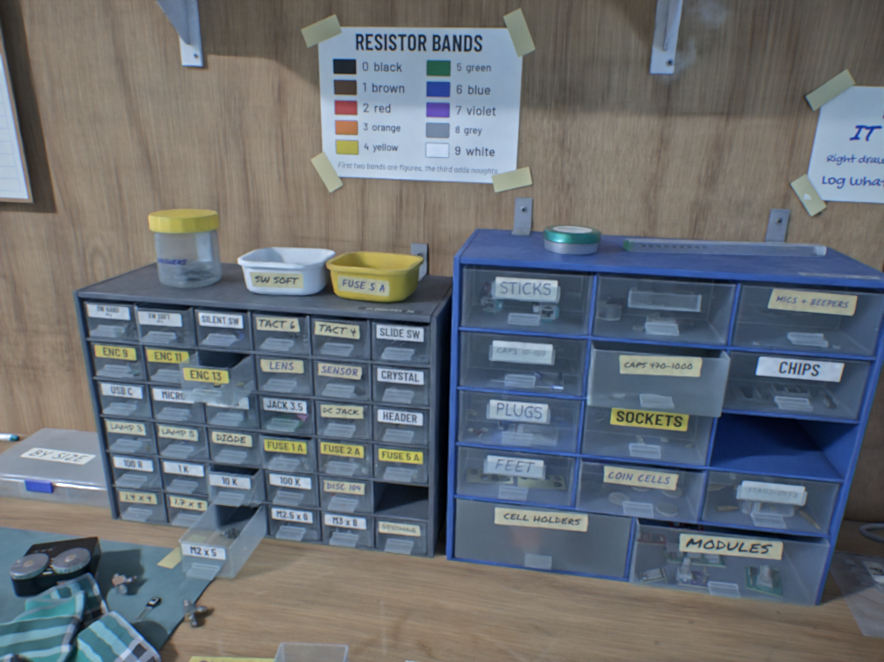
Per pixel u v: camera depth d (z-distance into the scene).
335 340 0.639
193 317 0.603
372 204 0.701
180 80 0.689
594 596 0.603
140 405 0.676
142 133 0.715
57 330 0.815
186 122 0.703
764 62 0.601
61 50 0.699
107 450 0.667
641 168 0.648
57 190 0.753
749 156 0.629
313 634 0.550
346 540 0.667
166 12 0.627
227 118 0.695
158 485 0.681
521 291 0.545
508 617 0.574
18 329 0.823
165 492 0.673
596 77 0.627
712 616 0.582
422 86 0.653
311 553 0.651
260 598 0.589
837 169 0.619
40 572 0.569
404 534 0.672
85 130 0.724
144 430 0.652
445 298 0.621
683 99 0.622
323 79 0.665
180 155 0.716
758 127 0.620
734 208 0.646
